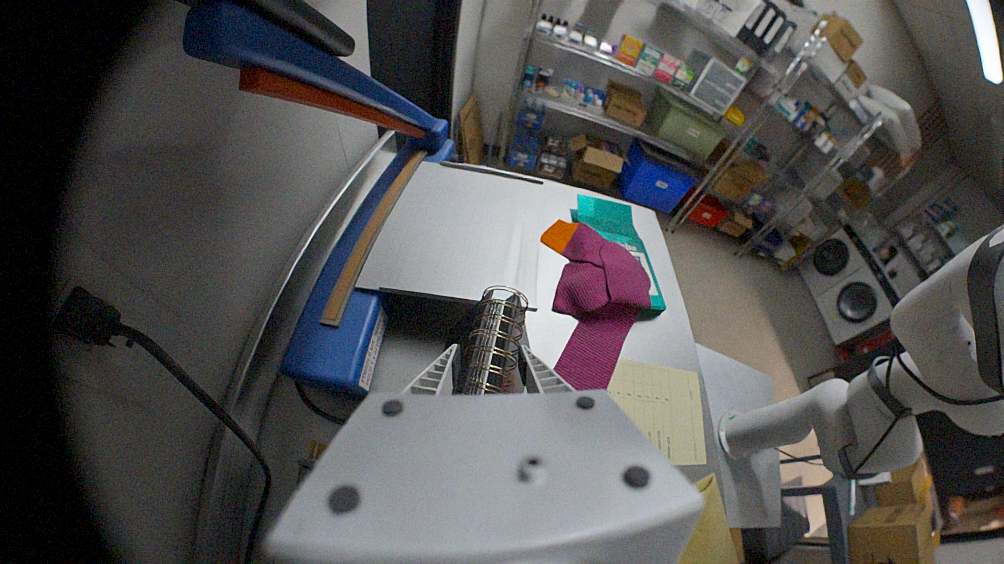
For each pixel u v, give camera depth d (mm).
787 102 1215
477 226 318
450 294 255
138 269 59
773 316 2236
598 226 458
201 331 118
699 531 241
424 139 352
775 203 2196
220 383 138
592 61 1413
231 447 128
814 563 712
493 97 1588
